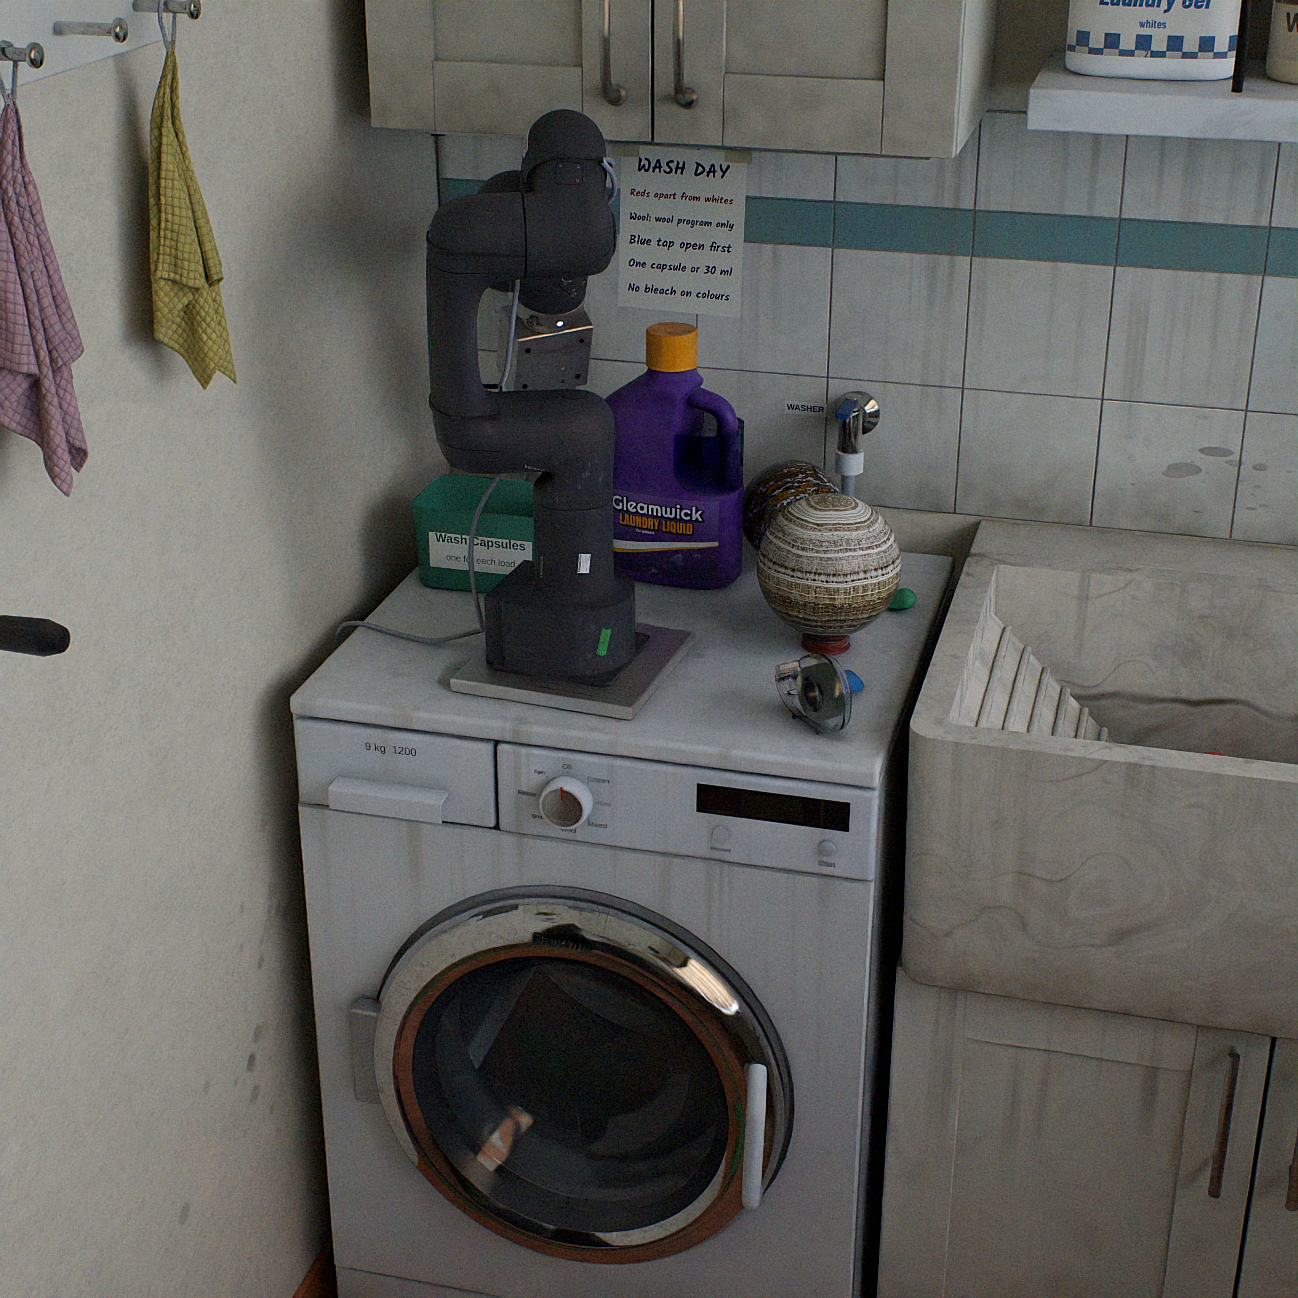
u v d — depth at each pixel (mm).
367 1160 2331
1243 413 2329
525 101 2092
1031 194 2293
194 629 1985
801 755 1985
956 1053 2133
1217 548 2381
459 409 1988
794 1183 2185
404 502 2488
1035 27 2228
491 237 1907
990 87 2244
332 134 2168
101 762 1837
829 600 2109
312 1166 2436
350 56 2191
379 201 2311
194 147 1879
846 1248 2202
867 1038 2111
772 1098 2105
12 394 1559
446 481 2403
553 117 1956
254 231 2016
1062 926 2002
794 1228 2209
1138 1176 2144
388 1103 2228
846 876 2013
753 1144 2064
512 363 2263
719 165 2372
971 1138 2180
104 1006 1893
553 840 2092
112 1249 1962
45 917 1772
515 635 2101
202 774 2037
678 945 2076
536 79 2080
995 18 2217
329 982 2241
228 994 2153
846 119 2014
